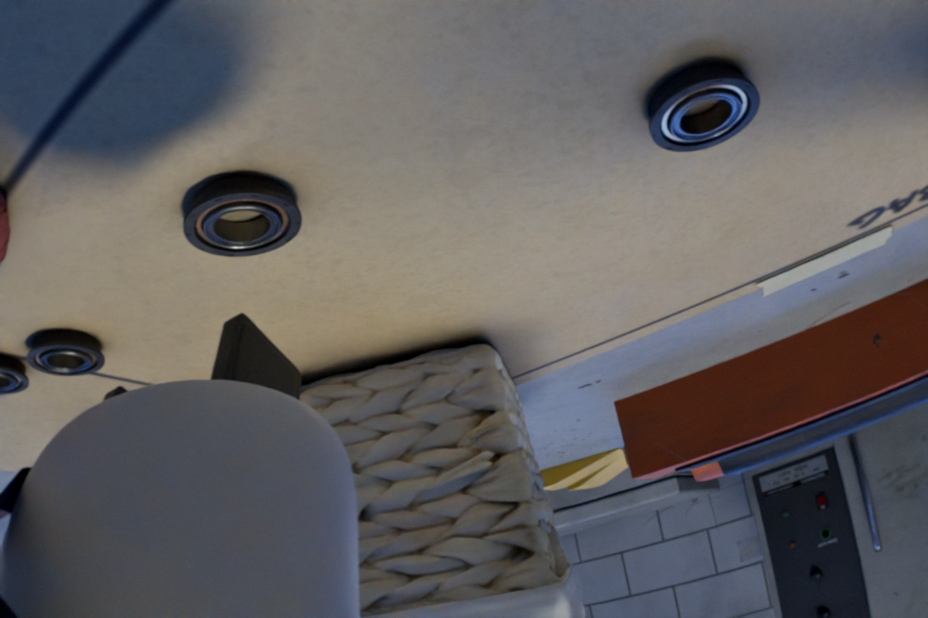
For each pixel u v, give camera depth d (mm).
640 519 2838
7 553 86
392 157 188
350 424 325
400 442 315
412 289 269
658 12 150
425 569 293
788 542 1661
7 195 161
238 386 104
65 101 138
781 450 618
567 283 291
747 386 462
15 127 139
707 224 262
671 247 276
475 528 297
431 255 246
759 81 179
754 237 281
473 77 164
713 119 188
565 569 383
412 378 324
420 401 320
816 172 235
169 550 78
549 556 309
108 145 156
